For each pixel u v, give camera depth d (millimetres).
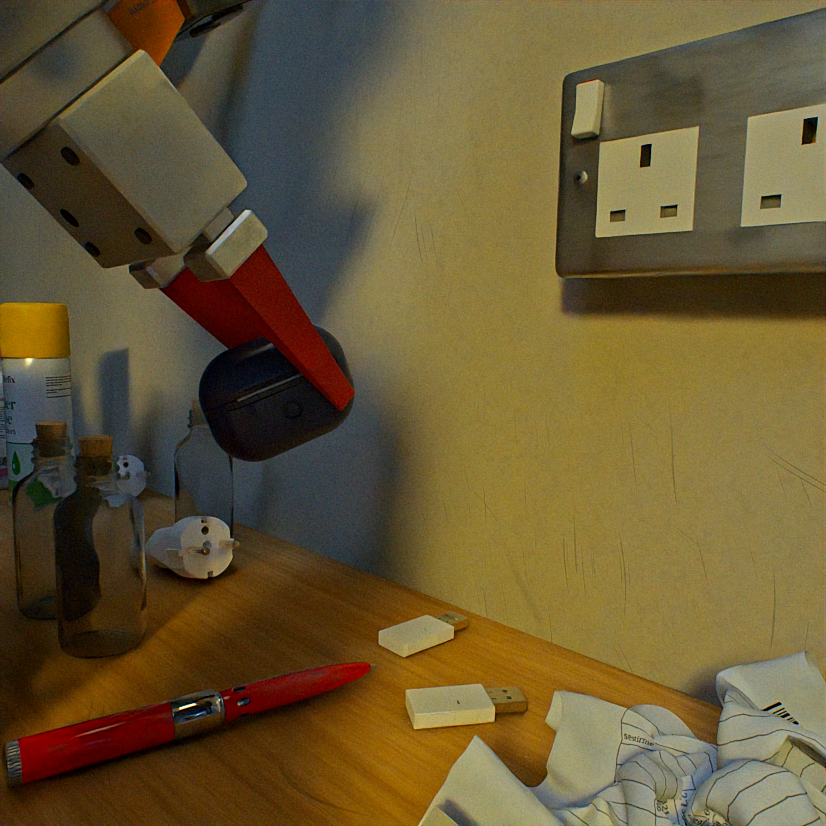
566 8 365
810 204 256
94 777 260
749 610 325
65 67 226
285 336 289
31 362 594
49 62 223
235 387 301
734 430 323
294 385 312
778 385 309
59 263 859
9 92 223
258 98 554
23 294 954
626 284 354
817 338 297
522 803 202
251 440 309
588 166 317
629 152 302
